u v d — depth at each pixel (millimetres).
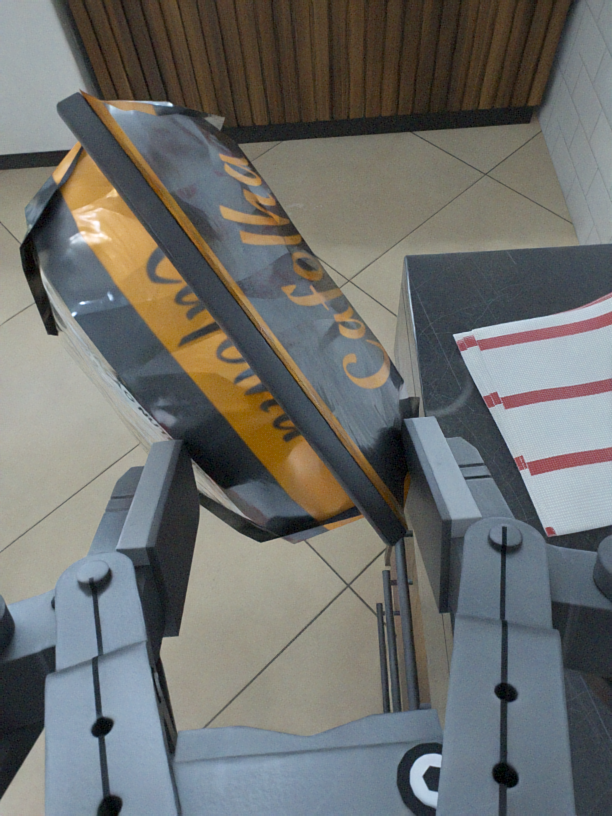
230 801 63
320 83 1780
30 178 2006
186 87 1788
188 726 1153
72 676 71
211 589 1280
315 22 1630
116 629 83
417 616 756
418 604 741
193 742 70
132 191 93
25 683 89
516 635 71
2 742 91
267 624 1236
